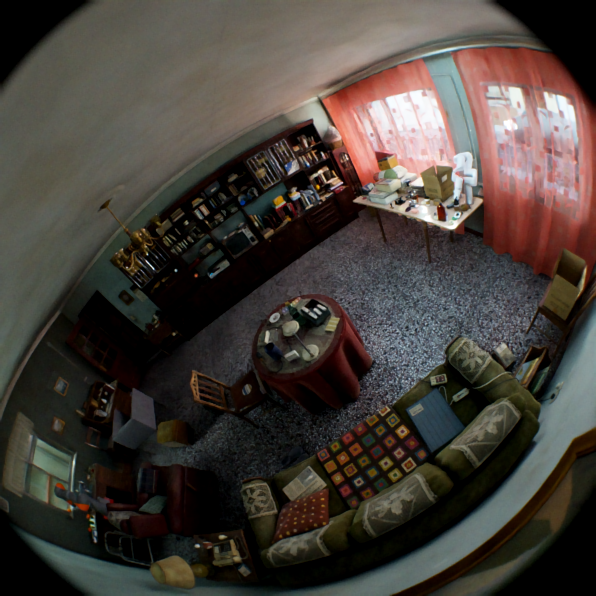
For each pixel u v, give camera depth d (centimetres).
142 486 144.9
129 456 247.9
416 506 53.0
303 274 376.1
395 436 115.3
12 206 26.9
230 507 154.8
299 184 387.2
